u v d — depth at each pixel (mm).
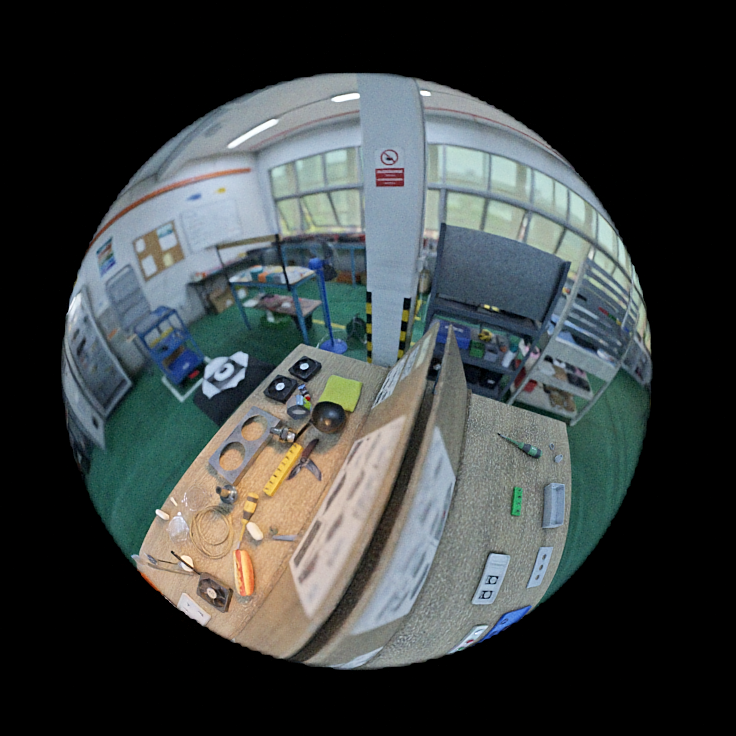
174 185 1585
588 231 1741
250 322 2931
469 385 1625
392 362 1899
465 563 372
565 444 560
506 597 236
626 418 1088
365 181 942
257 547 430
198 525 441
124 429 1495
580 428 1294
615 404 1323
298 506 530
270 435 688
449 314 1355
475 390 1557
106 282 1190
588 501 764
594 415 1339
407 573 268
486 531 427
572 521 729
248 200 3198
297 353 1044
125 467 1155
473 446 633
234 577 345
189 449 1433
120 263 1439
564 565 441
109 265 1225
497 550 375
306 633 126
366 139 730
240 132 1397
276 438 699
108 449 1230
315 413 711
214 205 2590
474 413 728
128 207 957
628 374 1597
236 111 545
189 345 2638
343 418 710
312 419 640
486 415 716
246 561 372
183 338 1850
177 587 221
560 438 584
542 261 757
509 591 251
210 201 2475
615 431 1078
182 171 1547
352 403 781
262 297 2556
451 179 2923
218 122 610
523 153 1124
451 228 912
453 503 484
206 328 2962
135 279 1685
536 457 547
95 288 1088
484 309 1239
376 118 595
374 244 1222
